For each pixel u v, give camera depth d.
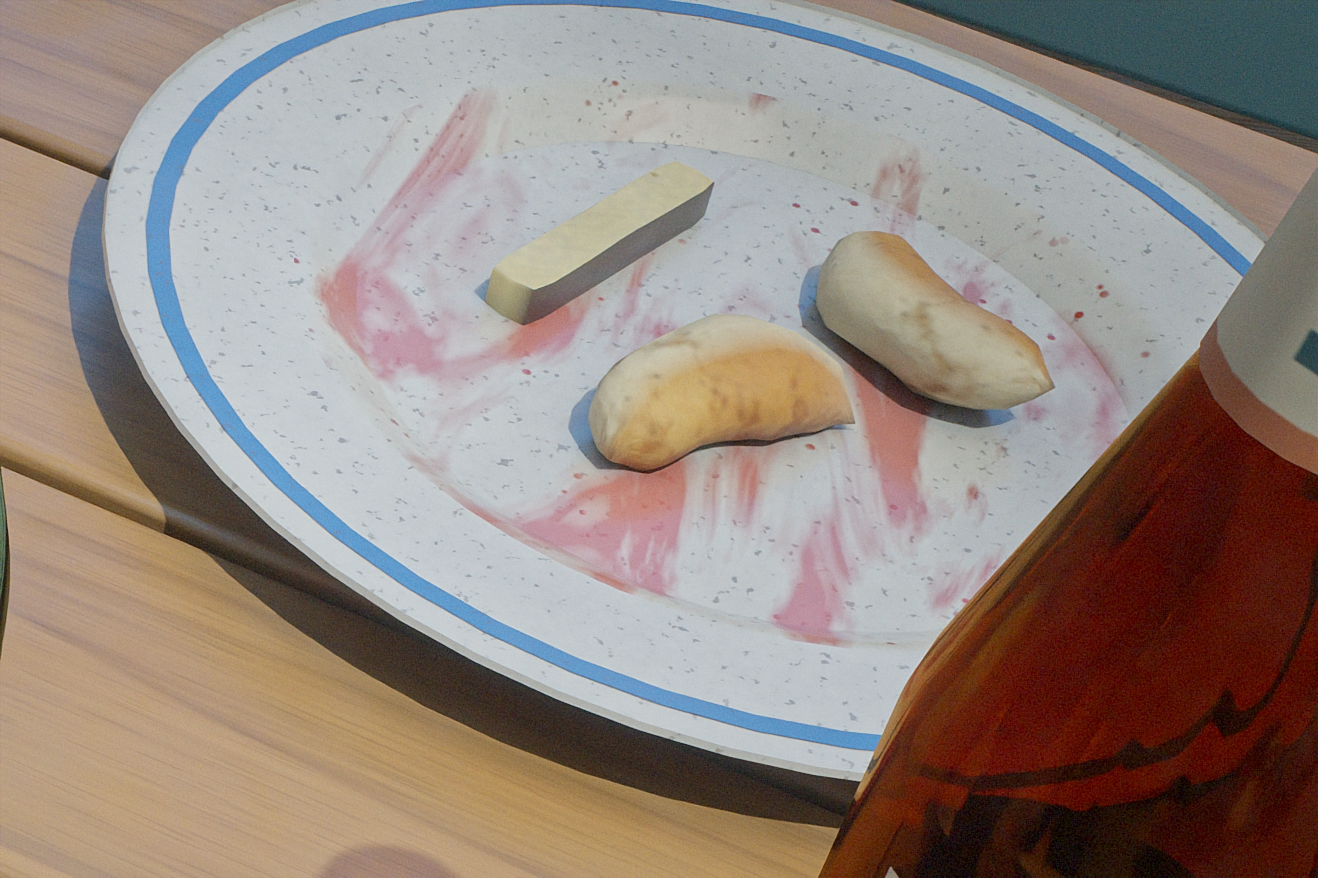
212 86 0.618
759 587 0.546
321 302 0.577
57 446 0.550
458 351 0.584
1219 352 0.302
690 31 0.671
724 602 0.541
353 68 0.636
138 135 0.599
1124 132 0.703
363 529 0.522
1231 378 0.299
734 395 0.566
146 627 0.518
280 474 0.528
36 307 0.580
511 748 0.511
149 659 0.512
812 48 0.674
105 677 0.507
